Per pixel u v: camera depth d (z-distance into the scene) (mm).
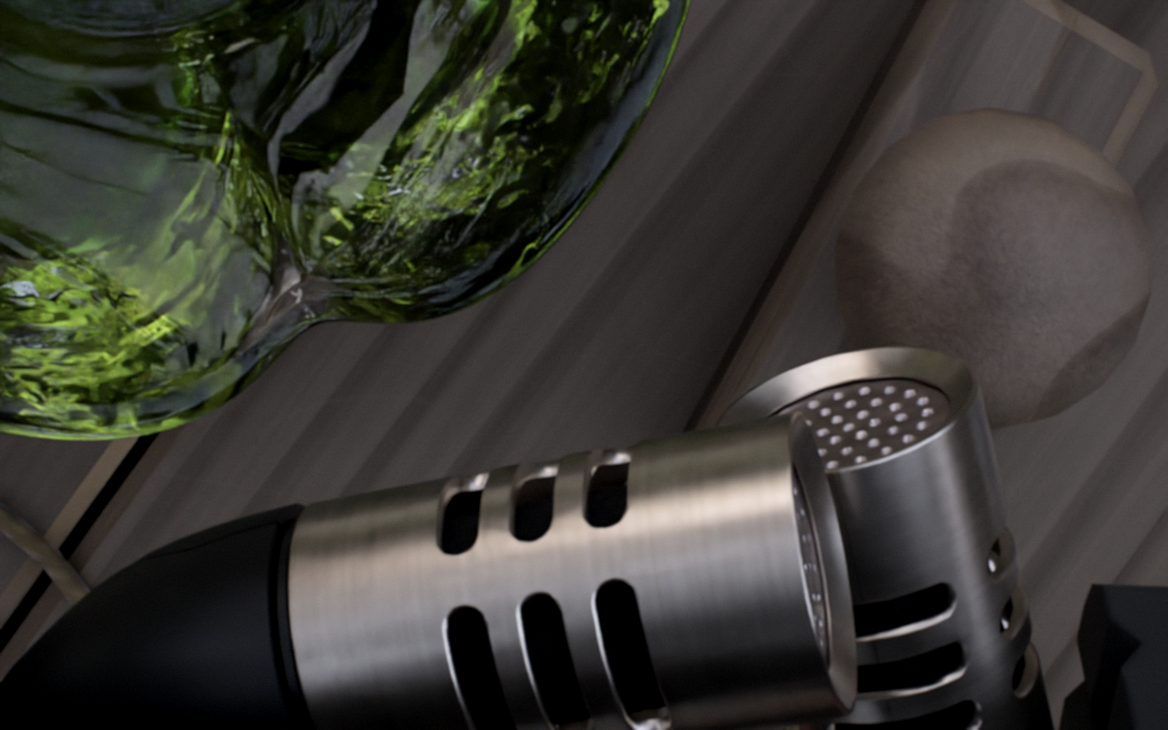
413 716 142
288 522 149
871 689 162
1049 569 327
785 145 324
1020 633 162
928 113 305
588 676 140
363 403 323
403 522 144
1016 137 261
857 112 316
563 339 324
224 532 148
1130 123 308
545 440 324
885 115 306
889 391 165
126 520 322
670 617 138
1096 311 259
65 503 322
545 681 143
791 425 142
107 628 148
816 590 148
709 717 141
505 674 140
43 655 153
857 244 264
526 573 140
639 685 143
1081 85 306
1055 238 257
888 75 307
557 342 324
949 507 156
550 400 324
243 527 148
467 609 143
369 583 142
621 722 141
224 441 322
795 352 306
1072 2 325
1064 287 258
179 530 323
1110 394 327
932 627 158
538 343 324
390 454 323
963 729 161
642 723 143
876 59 324
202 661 144
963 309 258
